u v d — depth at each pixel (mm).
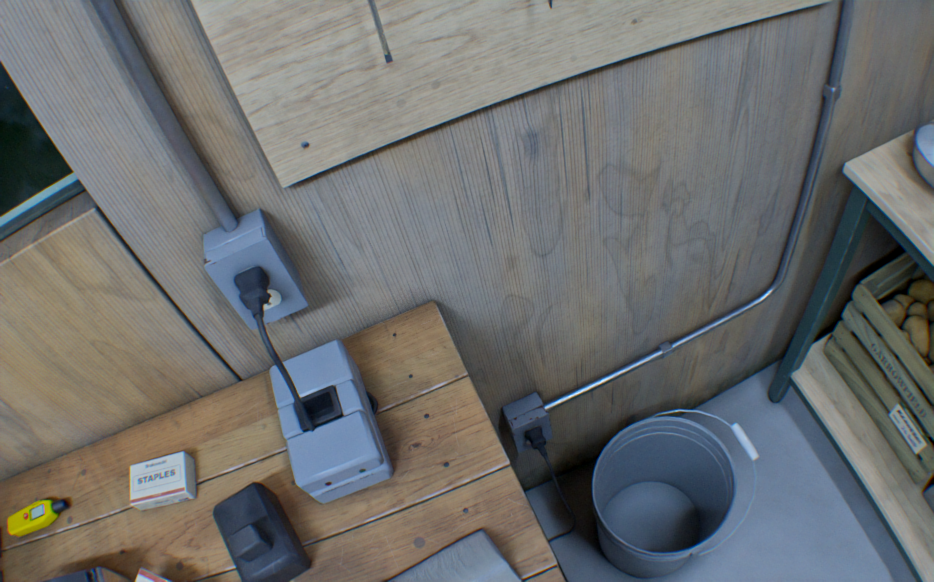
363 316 826
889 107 951
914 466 1137
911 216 825
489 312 923
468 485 676
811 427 1483
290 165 596
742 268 1136
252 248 605
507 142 703
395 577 601
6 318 586
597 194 824
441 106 614
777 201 1016
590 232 877
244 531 589
